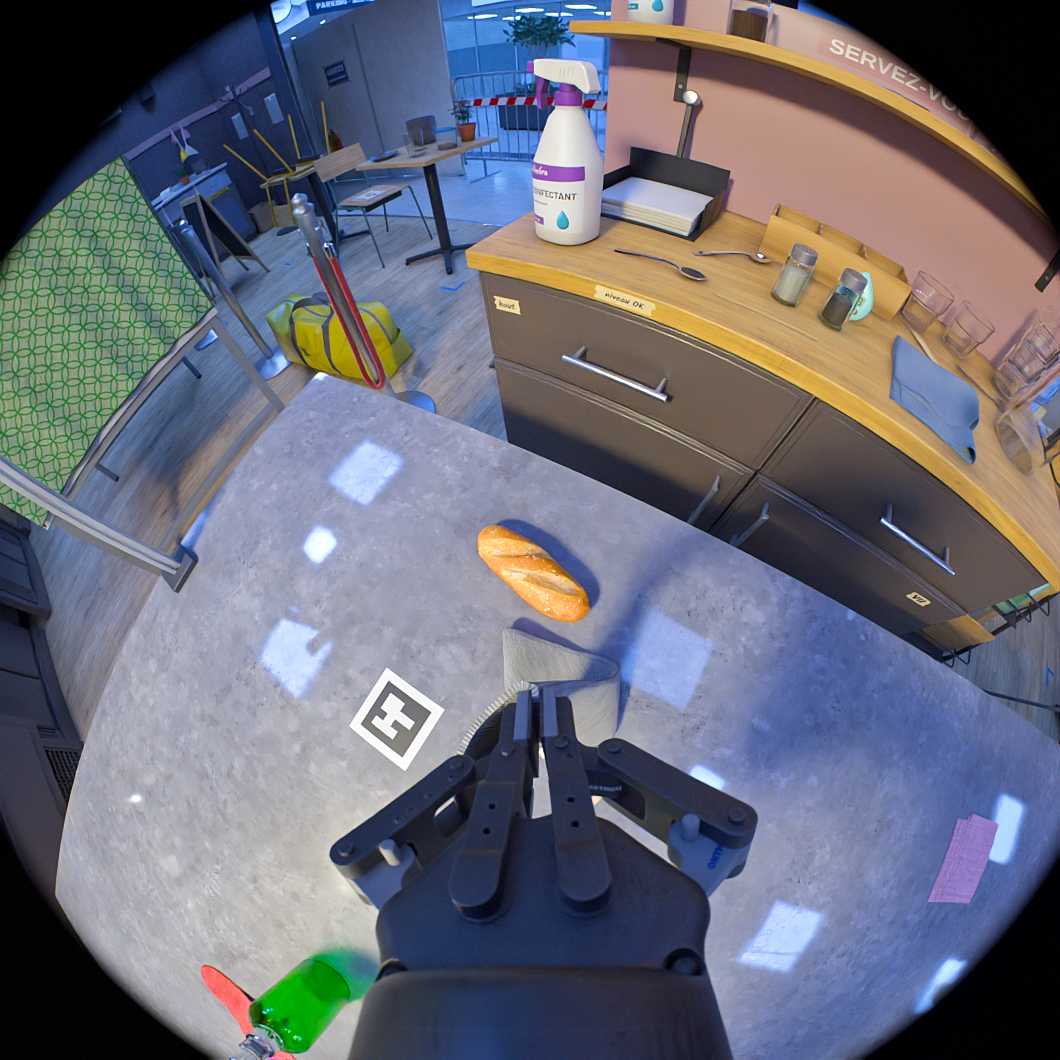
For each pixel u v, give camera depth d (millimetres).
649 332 430
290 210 1733
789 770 323
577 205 375
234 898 268
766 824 303
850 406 332
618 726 357
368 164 1366
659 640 389
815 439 407
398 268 2064
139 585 1257
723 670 372
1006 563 299
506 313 527
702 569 417
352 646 397
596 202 385
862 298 339
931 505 347
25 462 474
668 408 523
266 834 309
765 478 524
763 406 421
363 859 82
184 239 2159
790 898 263
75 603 1229
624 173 498
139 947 192
